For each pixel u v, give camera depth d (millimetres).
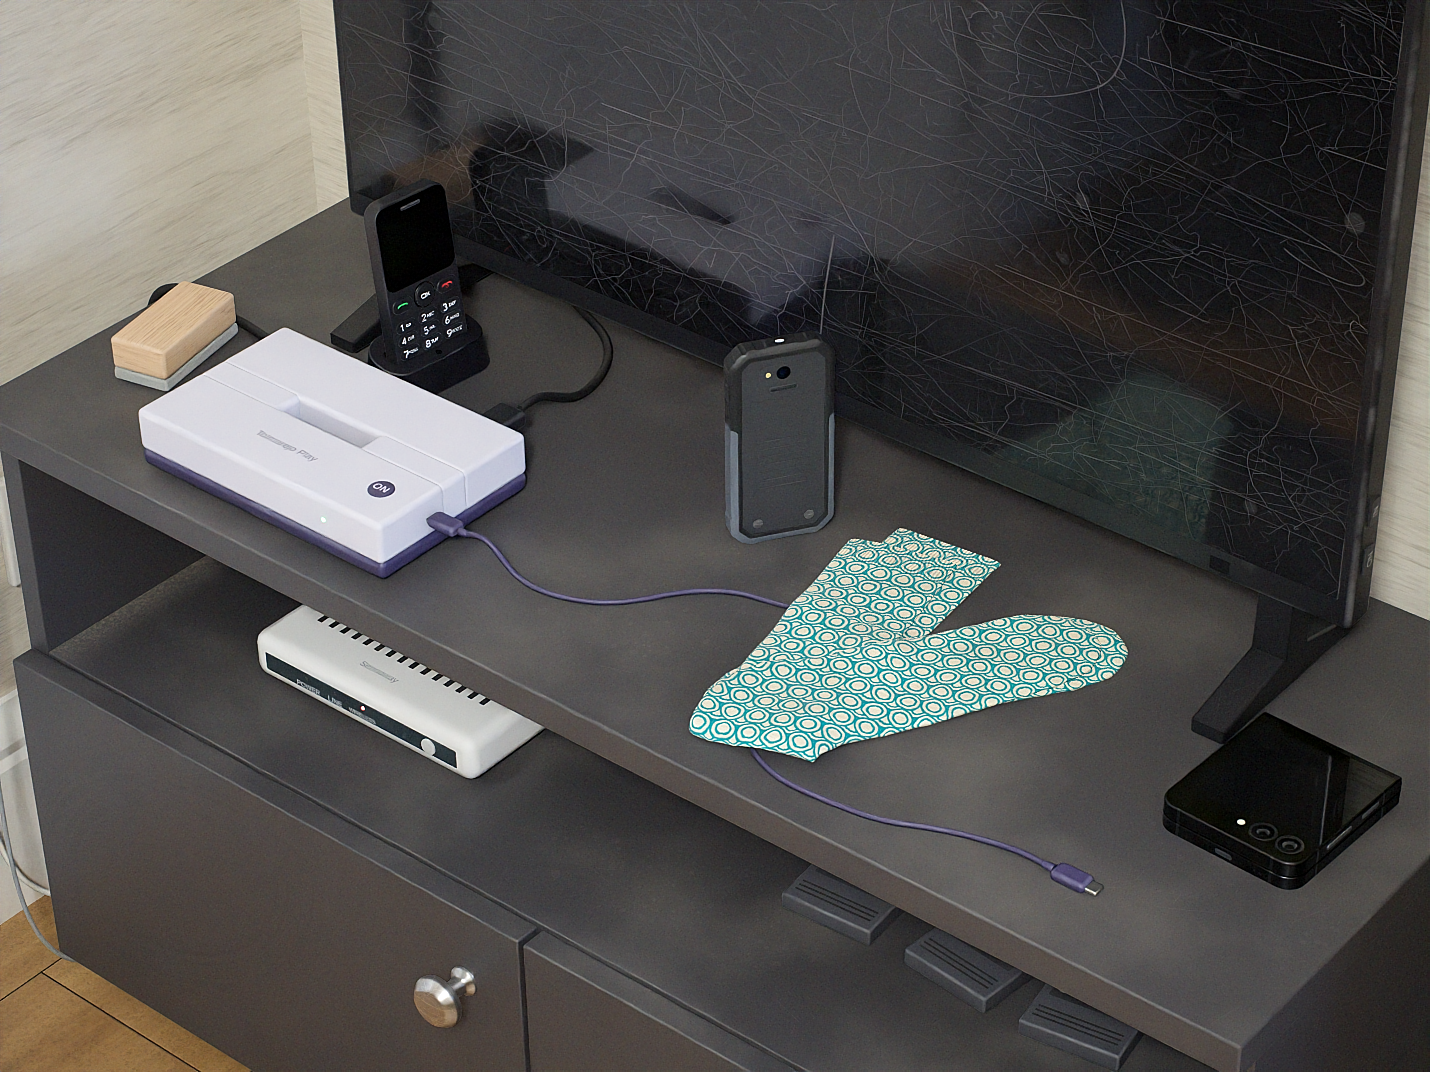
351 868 2035
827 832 1728
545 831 2032
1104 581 1907
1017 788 1755
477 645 1865
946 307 1846
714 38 1867
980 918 1673
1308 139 1637
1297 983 1629
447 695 2085
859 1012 1897
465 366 2090
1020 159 1763
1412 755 1774
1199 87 1665
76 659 2182
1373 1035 1742
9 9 2153
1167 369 1763
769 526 1937
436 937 2008
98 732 2157
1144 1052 1867
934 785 1758
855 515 1965
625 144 1953
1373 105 1603
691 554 1934
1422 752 1776
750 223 1916
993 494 1981
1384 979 1724
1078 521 1957
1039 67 1726
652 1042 1911
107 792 2185
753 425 1895
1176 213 1711
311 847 2053
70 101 2224
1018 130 1754
